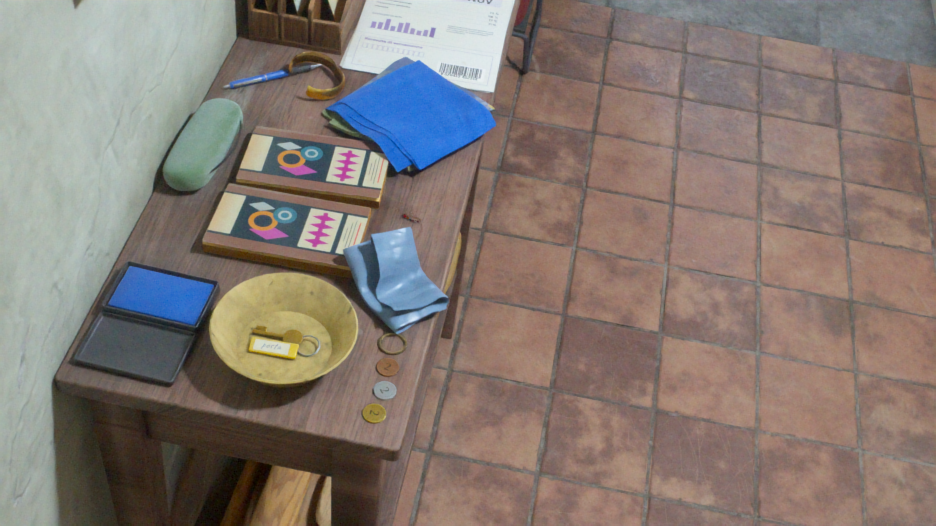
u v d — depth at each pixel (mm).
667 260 2626
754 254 2660
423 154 1524
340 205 1459
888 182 2879
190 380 1274
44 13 1076
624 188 2772
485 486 2172
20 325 1154
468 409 2290
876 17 3383
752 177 2843
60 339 1263
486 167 2780
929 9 3442
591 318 2484
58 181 1179
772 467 2261
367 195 1469
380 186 1484
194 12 1498
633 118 2955
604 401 2339
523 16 2931
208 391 1267
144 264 1361
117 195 1351
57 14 1104
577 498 2173
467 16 1781
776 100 3063
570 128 2910
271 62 1667
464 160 1562
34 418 1234
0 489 1180
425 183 1524
